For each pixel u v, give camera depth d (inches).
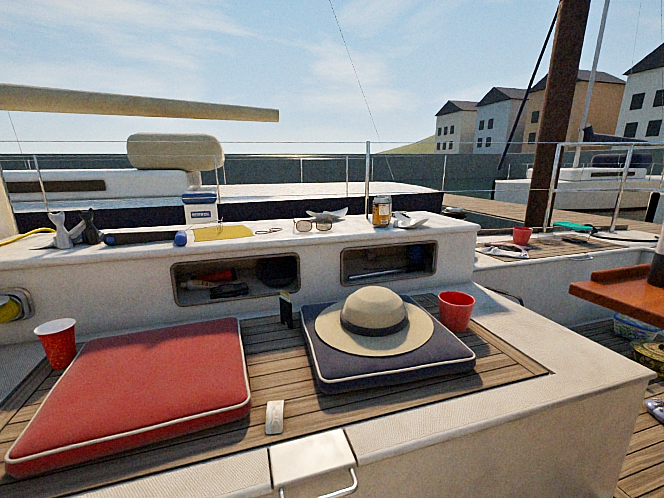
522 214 289.58
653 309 17.82
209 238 42.06
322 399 26.92
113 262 36.59
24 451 20.16
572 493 31.79
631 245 74.67
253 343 35.44
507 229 86.80
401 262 58.96
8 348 34.77
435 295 47.77
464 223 51.13
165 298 39.32
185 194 89.81
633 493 35.66
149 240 40.18
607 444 31.33
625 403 30.33
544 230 86.93
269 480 20.08
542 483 29.67
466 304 38.66
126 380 26.28
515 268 63.30
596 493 33.26
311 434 23.74
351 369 27.73
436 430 23.72
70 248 37.83
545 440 27.99
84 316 37.16
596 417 29.47
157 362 28.62
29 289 34.84
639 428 44.29
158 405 23.57
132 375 26.89
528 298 66.59
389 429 23.84
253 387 28.44
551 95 198.37
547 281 66.95
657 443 41.96
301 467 20.96
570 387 28.10
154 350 30.45
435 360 29.14
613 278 22.40
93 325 37.69
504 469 27.30
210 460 21.73
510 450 26.85
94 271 36.25
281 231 46.27
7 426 24.41
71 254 35.30
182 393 24.73
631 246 73.80
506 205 349.02
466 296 38.72
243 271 54.75
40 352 33.98
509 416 25.14
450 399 27.12
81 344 35.45
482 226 300.43
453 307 36.00
